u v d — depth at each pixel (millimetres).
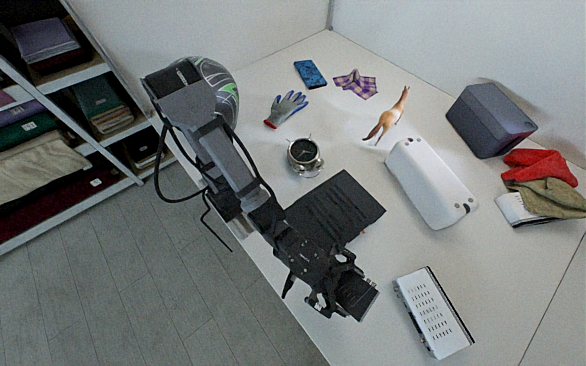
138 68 824
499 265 646
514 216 691
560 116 787
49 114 1200
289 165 818
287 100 962
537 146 871
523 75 800
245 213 704
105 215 1620
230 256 1481
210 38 921
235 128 908
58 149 1230
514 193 719
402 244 675
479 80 906
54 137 1217
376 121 933
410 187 730
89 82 1384
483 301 599
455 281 624
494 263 649
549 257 658
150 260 1464
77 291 1369
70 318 1298
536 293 610
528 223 670
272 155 840
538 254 662
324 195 702
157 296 1359
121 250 1495
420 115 953
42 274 1417
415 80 1072
